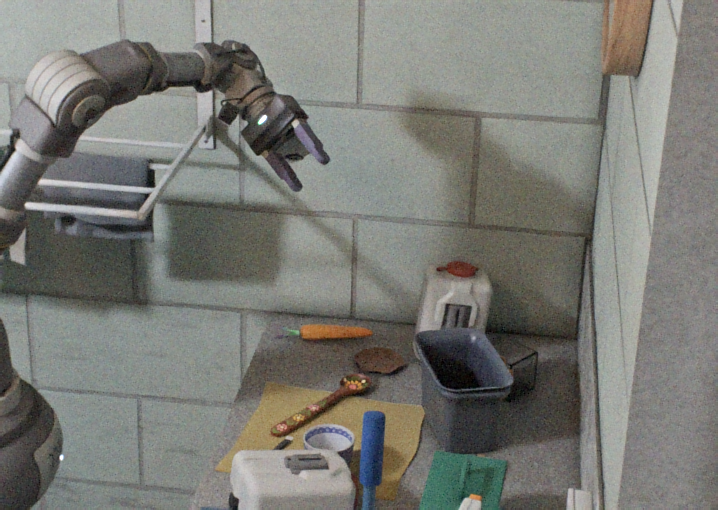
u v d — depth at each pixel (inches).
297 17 101.61
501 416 98.28
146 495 121.03
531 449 94.56
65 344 115.85
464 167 104.56
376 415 67.31
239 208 108.66
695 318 62.25
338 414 97.87
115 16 103.55
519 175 104.22
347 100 103.66
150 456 119.32
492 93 101.91
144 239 110.82
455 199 105.72
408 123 103.74
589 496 79.24
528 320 109.07
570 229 105.43
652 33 69.26
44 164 81.32
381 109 103.70
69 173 98.06
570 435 96.30
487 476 83.53
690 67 57.68
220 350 114.06
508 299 108.56
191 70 86.06
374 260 108.78
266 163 106.66
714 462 65.11
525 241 106.35
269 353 105.62
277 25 102.06
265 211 108.46
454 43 100.77
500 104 102.16
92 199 98.26
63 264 112.76
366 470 67.72
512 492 89.92
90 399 117.76
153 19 103.20
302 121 88.11
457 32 100.41
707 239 60.65
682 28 57.07
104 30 104.12
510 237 106.39
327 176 106.40
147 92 84.00
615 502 68.11
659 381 63.78
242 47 89.29
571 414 98.81
